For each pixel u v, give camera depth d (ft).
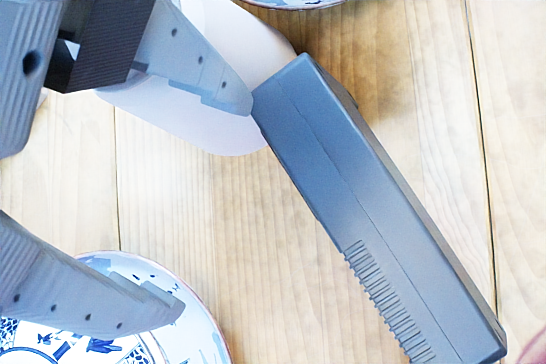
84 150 0.974
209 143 0.793
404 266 0.607
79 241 0.965
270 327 0.854
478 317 0.580
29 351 0.710
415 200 0.682
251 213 0.874
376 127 0.825
